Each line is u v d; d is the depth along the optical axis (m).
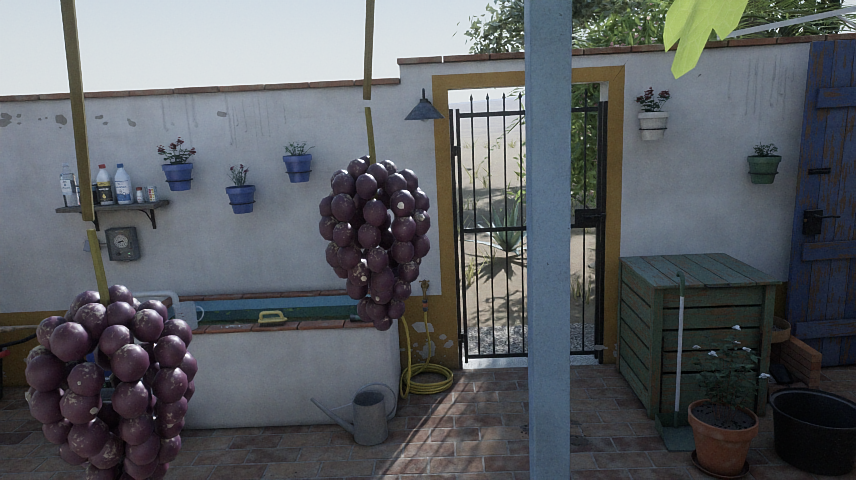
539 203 0.577
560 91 0.554
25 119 3.690
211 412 3.362
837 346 3.756
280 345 3.265
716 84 3.570
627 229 3.776
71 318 0.329
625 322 3.685
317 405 3.112
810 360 3.324
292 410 3.351
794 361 3.478
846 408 2.863
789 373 3.419
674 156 3.668
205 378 3.316
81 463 0.315
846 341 3.753
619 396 3.533
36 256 3.885
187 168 3.568
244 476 2.918
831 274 3.643
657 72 3.560
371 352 3.265
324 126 3.666
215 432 3.349
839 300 3.686
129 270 3.895
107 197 3.653
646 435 3.111
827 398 2.937
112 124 3.687
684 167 3.681
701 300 3.133
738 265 3.367
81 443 0.297
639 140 3.651
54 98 3.635
